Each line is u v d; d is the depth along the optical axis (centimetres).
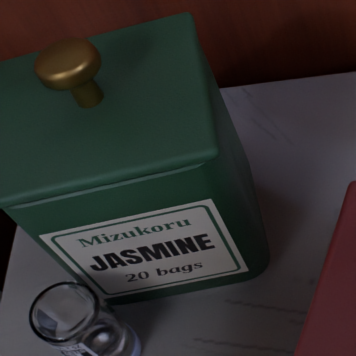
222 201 24.2
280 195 32.4
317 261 29.7
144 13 36.7
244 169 29.3
